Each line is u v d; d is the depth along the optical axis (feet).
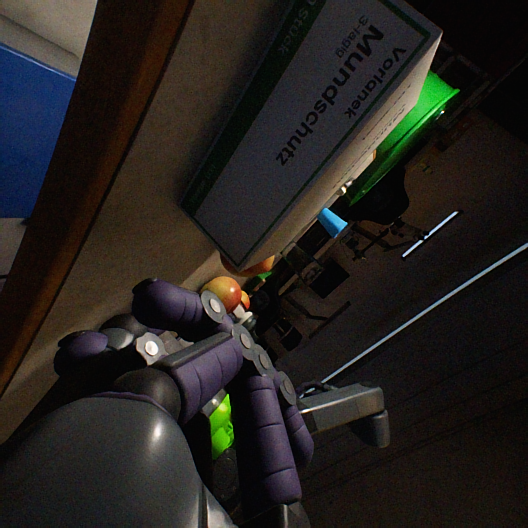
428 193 9.363
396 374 10.954
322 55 0.485
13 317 0.662
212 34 0.426
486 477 7.342
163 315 0.313
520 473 6.907
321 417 1.803
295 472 0.324
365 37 0.452
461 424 8.955
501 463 7.337
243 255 0.654
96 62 0.415
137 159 0.501
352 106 0.481
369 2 0.441
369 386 2.132
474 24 6.632
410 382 10.790
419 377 10.616
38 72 1.530
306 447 0.404
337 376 9.455
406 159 6.797
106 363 0.342
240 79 0.539
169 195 0.659
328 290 10.832
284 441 0.338
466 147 8.738
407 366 10.721
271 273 3.117
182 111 0.493
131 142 0.469
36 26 1.801
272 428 0.340
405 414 10.934
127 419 0.174
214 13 0.406
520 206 8.495
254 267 1.085
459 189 8.999
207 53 0.443
